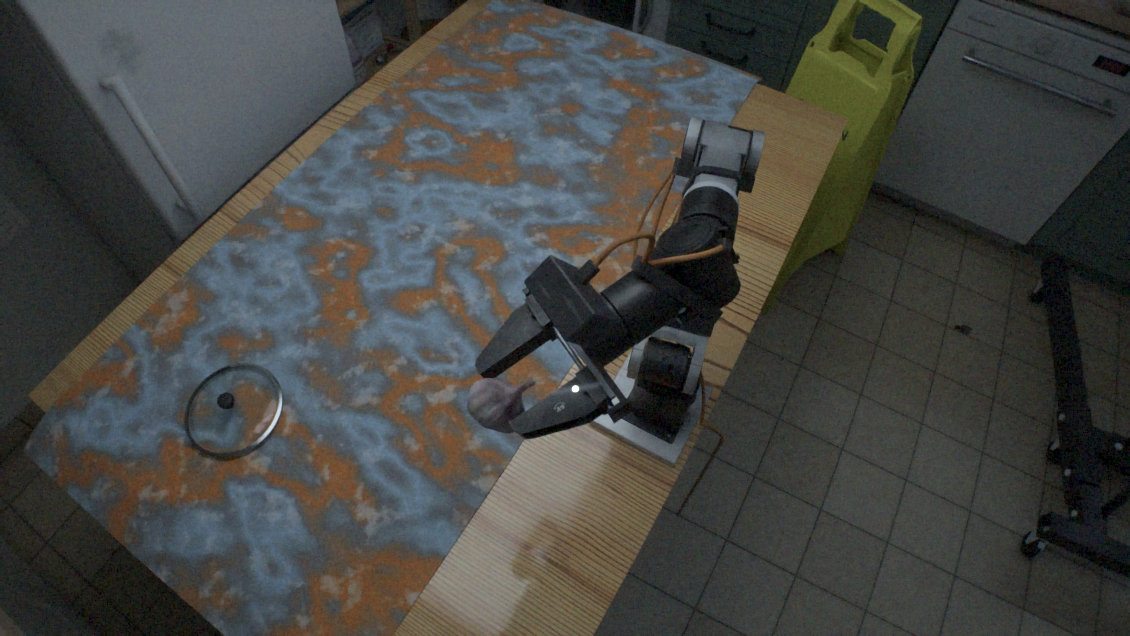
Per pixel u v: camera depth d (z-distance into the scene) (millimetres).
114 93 1005
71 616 1379
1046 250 2085
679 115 1326
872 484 1700
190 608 1515
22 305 1609
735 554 1605
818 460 1742
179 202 1220
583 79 1392
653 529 1644
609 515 876
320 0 1322
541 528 866
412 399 969
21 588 1312
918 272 2104
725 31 2086
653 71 1410
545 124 1308
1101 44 1491
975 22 1622
